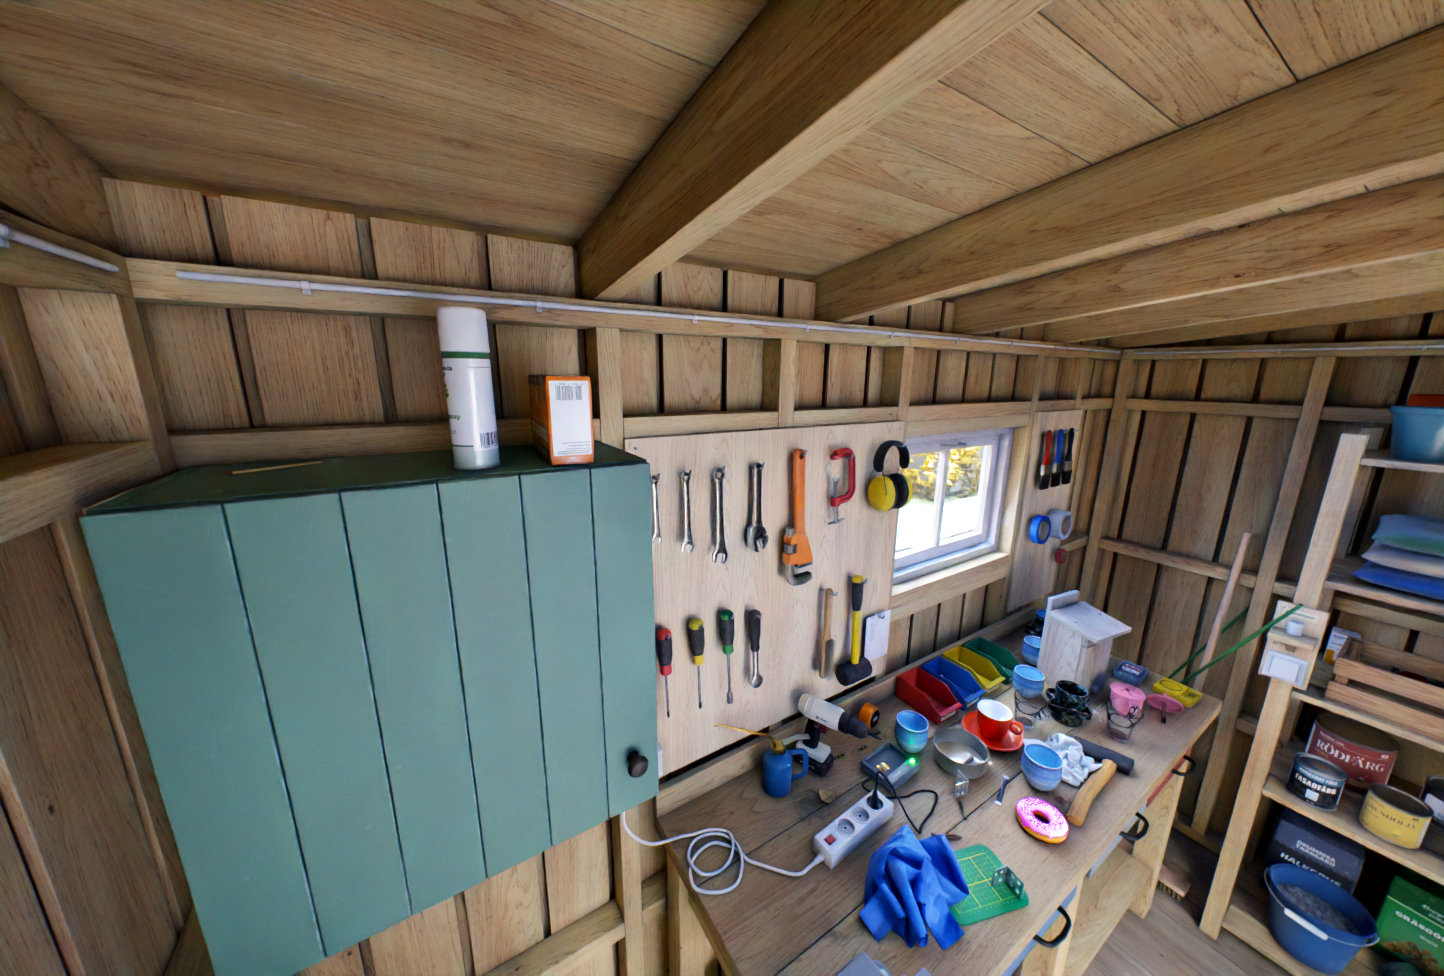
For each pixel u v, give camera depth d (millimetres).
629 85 497
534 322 816
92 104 488
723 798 1196
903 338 1321
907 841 999
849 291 1121
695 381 1079
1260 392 1810
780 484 1163
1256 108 568
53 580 503
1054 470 1856
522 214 784
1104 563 2296
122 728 578
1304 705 1817
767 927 918
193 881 506
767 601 1213
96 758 531
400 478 570
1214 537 1961
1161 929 1731
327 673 535
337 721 548
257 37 416
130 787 592
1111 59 492
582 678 705
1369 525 1631
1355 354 1575
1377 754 1503
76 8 381
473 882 673
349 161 610
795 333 1118
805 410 1181
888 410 1345
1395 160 493
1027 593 2010
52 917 460
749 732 1176
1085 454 2252
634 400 1010
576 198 738
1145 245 1092
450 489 566
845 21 339
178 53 429
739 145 457
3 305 485
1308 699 1452
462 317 584
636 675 754
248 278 618
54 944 451
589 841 1158
